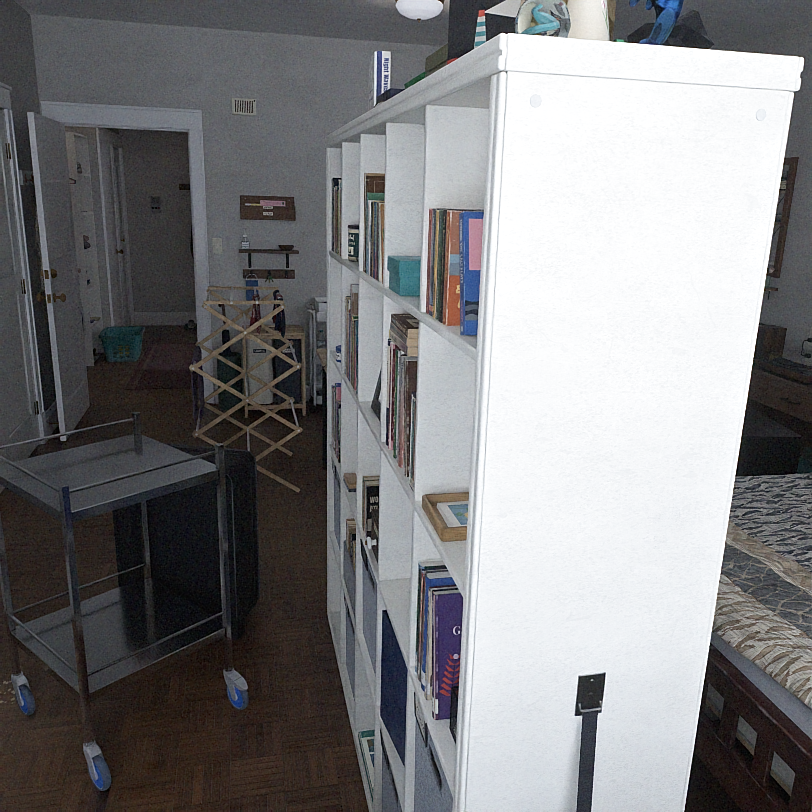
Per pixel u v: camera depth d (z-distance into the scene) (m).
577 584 1.086
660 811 1.244
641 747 1.197
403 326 1.522
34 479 2.165
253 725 2.419
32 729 2.371
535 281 0.949
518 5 1.147
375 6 4.518
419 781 1.520
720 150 0.956
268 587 3.259
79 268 6.853
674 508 1.088
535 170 0.911
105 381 6.570
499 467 1.008
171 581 2.813
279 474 4.555
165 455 2.391
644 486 1.067
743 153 0.964
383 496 1.774
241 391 5.877
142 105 5.333
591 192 0.934
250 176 5.616
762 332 4.711
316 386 6.103
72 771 2.207
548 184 0.919
